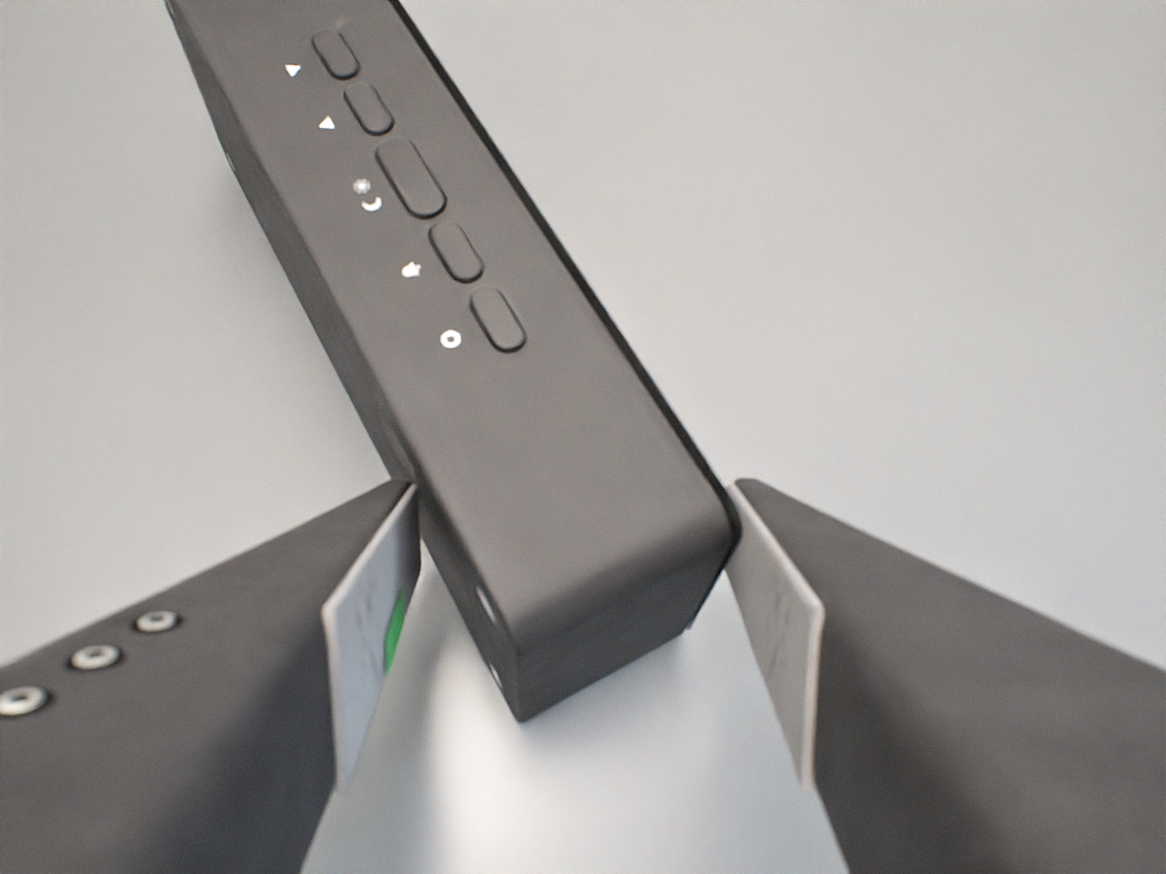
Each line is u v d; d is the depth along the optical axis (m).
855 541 0.118
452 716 0.179
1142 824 0.058
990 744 0.068
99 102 0.241
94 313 0.214
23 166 0.231
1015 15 0.268
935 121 0.249
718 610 0.190
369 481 0.199
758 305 0.222
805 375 0.214
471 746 0.177
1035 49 0.262
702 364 0.214
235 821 0.072
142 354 0.210
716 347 0.216
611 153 0.240
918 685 0.078
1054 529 0.200
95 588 0.187
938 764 0.069
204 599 0.098
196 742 0.070
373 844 0.169
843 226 0.233
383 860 0.168
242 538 0.192
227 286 0.218
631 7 0.263
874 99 0.252
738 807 0.174
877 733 0.081
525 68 0.251
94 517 0.193
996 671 0.080
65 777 0.064
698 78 0.252
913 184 0.239
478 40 0.255
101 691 0.077
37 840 0.057
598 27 0.259
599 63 0.253
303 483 0.198
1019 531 0.200
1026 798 0.062
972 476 0.205
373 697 0.118
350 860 0.167
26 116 0.238
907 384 0.214
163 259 0.221
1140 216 0.238
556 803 0.173
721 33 0.260
